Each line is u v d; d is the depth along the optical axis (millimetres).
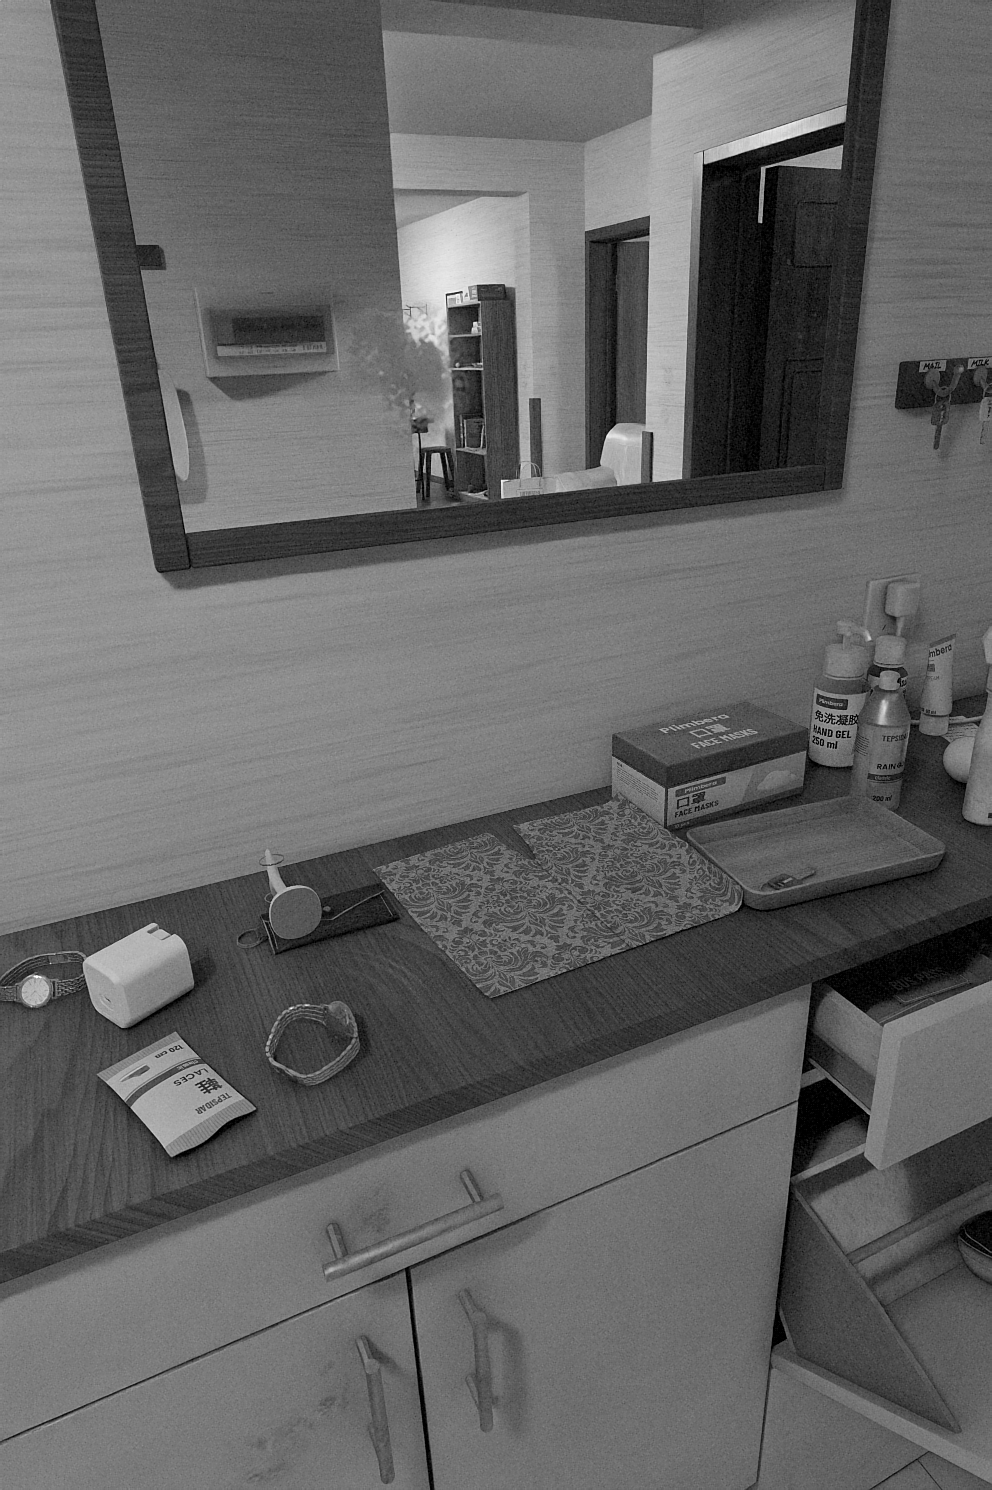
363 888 862
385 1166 649
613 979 739
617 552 979
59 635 780
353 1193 646
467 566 913
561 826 973
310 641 873
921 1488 1215
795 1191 896
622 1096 729
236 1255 621
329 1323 679
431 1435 774
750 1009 758
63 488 744
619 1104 731
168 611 810
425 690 941
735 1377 950
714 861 856
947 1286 993
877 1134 749
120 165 674
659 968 750
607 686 1033
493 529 892
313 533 822
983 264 1051
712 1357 918
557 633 983
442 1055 667
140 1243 585
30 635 771
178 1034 699
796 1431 1048
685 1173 797
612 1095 724
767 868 879
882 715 940
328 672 891
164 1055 663
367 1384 670
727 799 977
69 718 806
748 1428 998
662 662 1053
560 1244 759
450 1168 677
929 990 912
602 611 997
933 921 804
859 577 1135
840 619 1145
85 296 707
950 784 1032
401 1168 656
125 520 771
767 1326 942
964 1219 1049
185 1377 639
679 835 950
